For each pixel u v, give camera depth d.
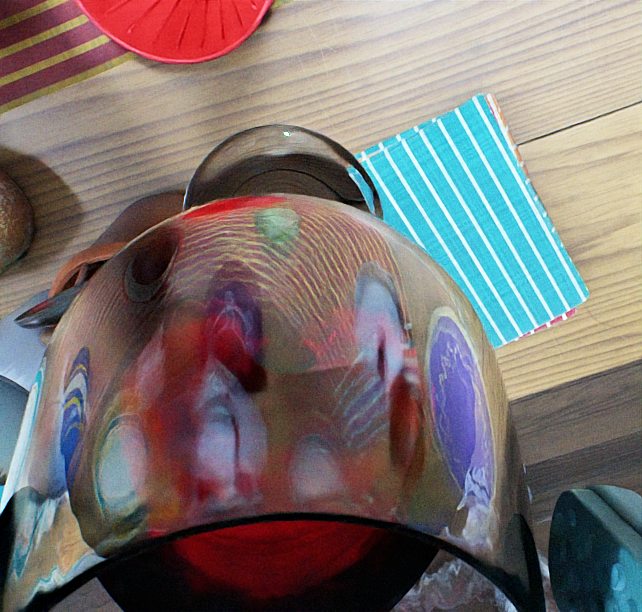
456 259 0.563
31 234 0.541
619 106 0.548
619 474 1.688
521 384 0.657
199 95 0.522
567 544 0.102
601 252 0.602
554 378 0.657
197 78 0.516
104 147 0.534
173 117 0.527
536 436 1.619
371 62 0.520
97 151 0.535
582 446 1.642
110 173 0.543
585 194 0.578
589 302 0.623
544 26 0.517
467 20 0.512
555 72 0.533
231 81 0.519
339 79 0.524
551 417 1.598
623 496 0.101
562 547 0.103
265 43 0.509
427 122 0.542
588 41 0.524
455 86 0.532
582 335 0.638
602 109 0.548
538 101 0.541
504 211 0.548
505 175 0.535
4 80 0.505
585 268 0.608
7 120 0.520
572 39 0.523
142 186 0.549
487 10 0.510
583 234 0.594
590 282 0.615
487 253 0.563
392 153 0.522
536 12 0.513
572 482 1.690
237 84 0.520
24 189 0.543
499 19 0.513
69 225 0.559
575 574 0.098
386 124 0.541
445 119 0.512
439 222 0.548
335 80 0.524
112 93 0.517
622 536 0.088
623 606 0.083
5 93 0.509
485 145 0.523
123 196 0.551
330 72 0.521
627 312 0.631
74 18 0.491
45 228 0.558
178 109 0.525
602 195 0.579
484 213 0.547
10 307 0.586
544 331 0.633
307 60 0.516
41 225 0.557
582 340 0.640
